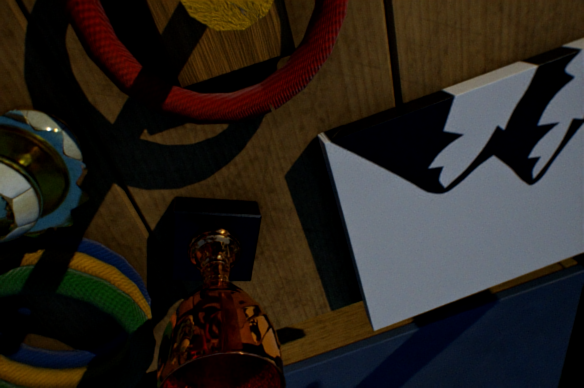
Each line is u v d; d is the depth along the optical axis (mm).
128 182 252
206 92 232
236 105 202
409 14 230
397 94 258
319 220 296
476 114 252
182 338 164
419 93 258
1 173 164
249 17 62
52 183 202
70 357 305
